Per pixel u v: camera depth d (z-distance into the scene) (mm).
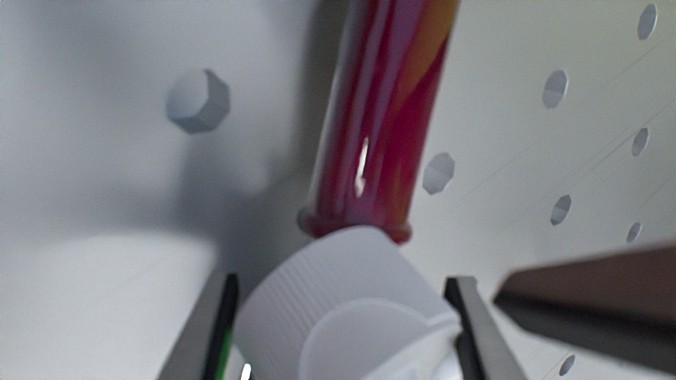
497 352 82
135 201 98
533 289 51
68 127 87
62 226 92
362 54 92
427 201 146
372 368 70
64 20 81
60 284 96
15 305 92
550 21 148
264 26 100
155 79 92
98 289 100
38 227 90
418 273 87
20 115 82
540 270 52
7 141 82
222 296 92
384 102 93
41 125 84
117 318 105
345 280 77
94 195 93
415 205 144
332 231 96
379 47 91
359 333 73
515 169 165
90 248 97
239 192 111
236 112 103
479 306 91
